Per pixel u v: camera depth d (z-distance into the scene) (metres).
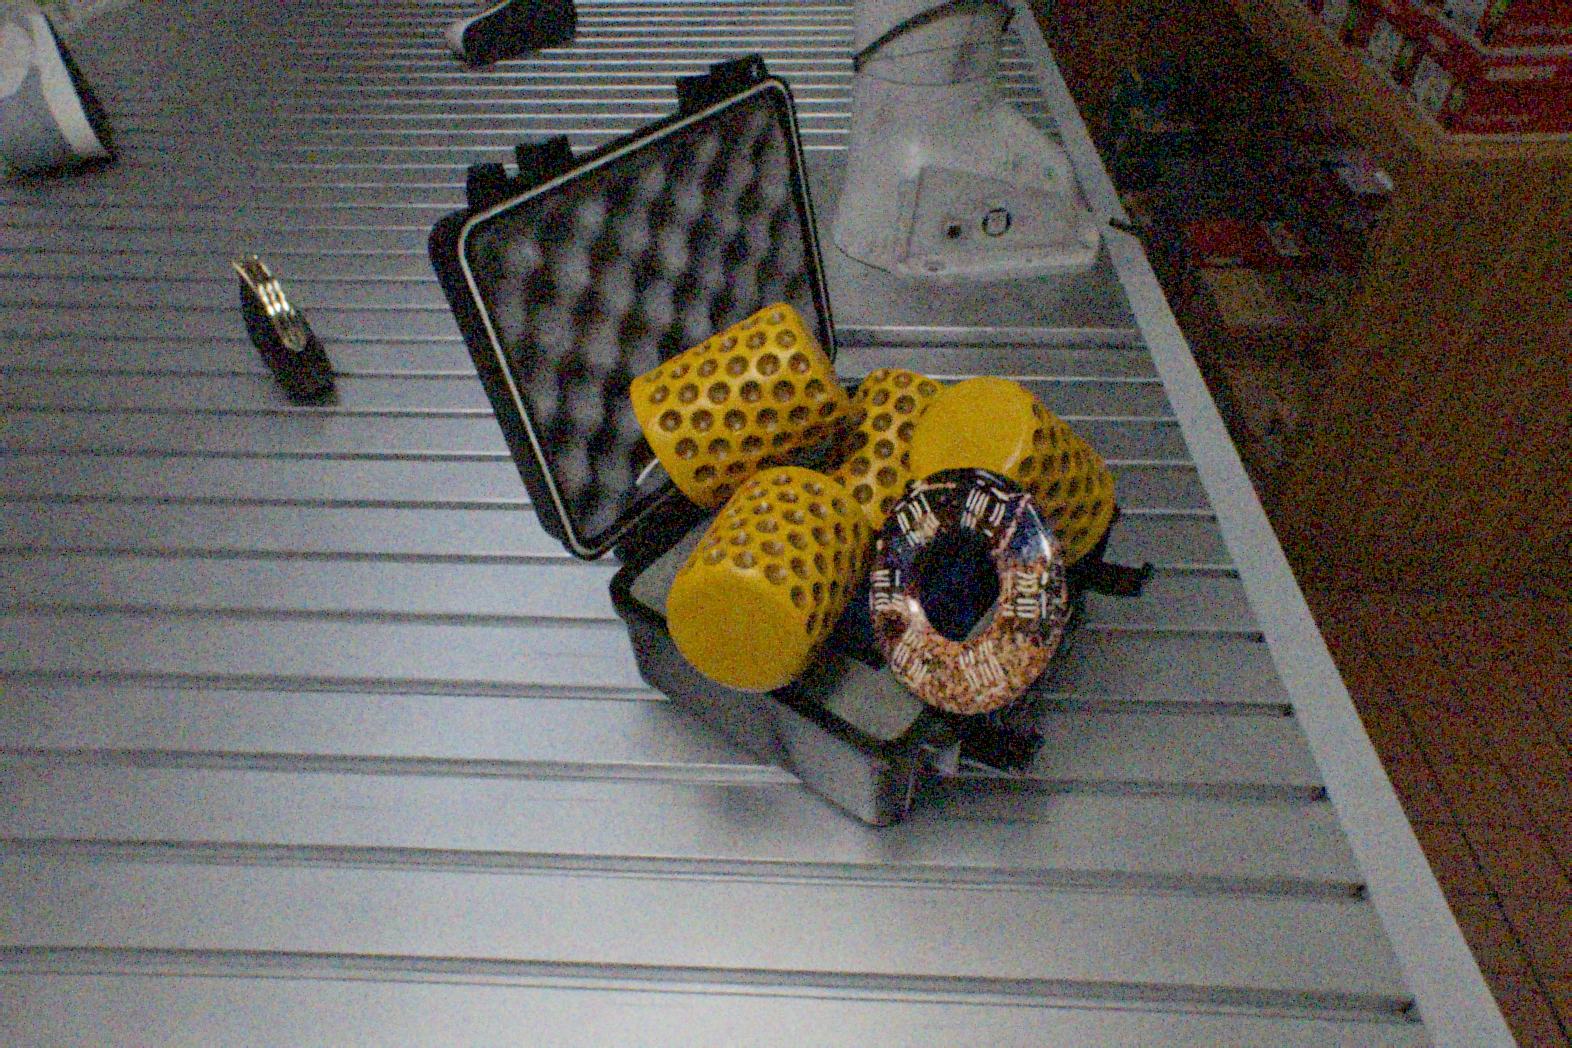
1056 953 0.392
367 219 0.909
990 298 0.751
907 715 0.402
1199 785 0.452
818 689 0.413
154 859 0.444
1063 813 0.438
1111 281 0.768
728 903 0.411
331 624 0.533
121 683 0.516
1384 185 2.373
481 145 1.039
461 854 0.432
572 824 0.440
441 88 1.179
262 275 0.656
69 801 0.454
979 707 0.379
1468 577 1.728
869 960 0.392
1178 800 0.442
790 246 0.527
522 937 0.401
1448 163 1.247
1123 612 0.527
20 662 0.517
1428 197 1.277
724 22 1.355
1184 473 0.613
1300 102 2.874
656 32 1.327
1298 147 2.618
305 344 0.665
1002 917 0.403
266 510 0.604
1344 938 0.394
